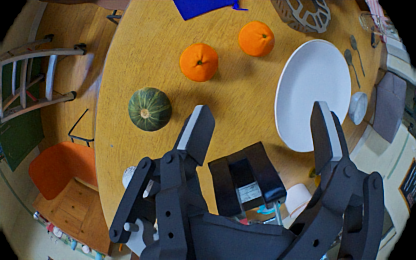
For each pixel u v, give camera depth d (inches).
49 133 39.07
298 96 9.05
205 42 7.41
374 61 5.66
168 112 7.79
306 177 15.19
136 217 2.51
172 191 2.12
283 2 4.56
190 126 3.24
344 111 9.08
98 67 29.95
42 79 24.39
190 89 9.01
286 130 10.22
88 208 47.90
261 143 11.02
